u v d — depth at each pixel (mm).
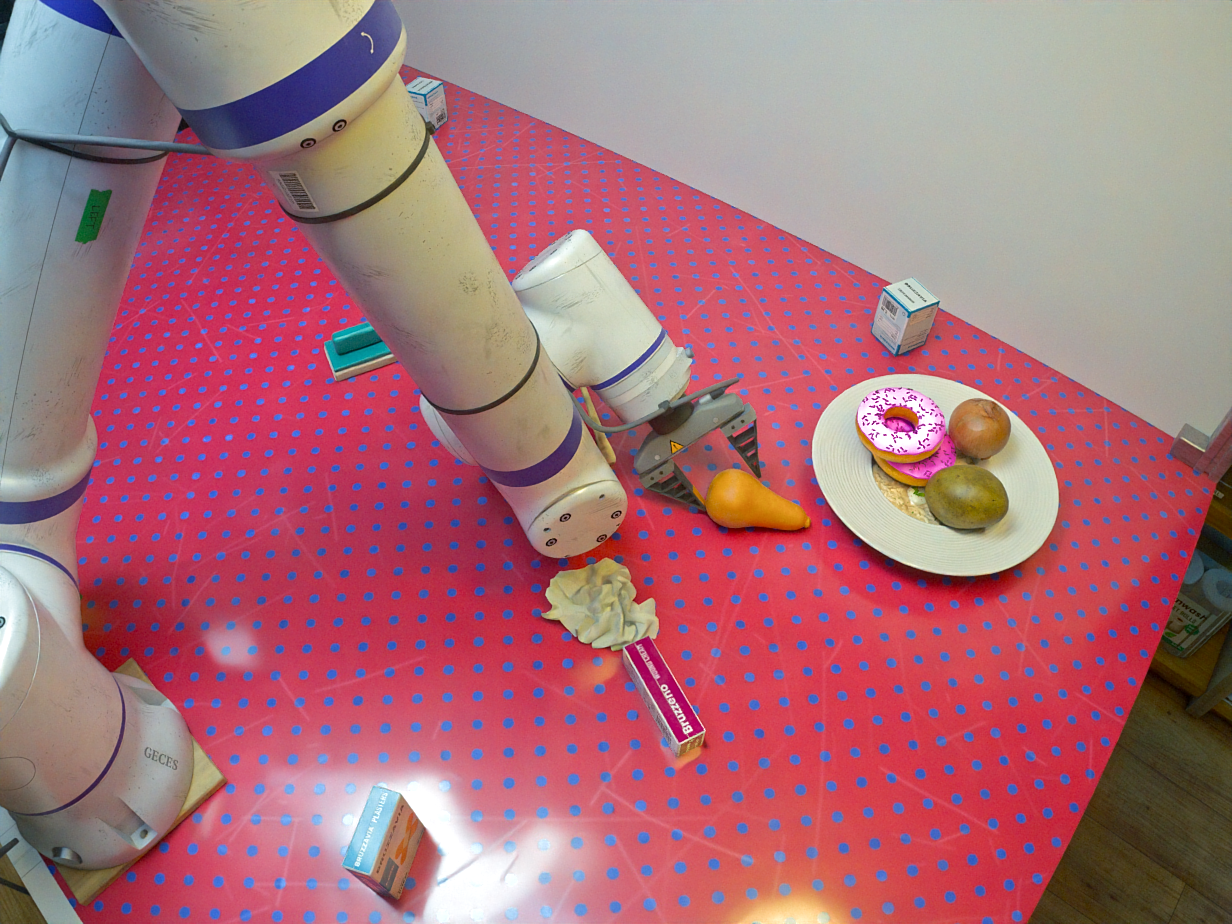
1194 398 1009
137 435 1035
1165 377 1024
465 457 856
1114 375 1080
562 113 1511
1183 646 1535
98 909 659
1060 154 953
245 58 348
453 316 535
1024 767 774
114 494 972
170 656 835
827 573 923
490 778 769
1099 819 1446
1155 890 1346
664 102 1337
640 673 805
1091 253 1002
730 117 1268
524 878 709
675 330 1176
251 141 386
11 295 496
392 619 876
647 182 1422
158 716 726
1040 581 916
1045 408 1094
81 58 420
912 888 702
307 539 939
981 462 998
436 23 1581
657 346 852
